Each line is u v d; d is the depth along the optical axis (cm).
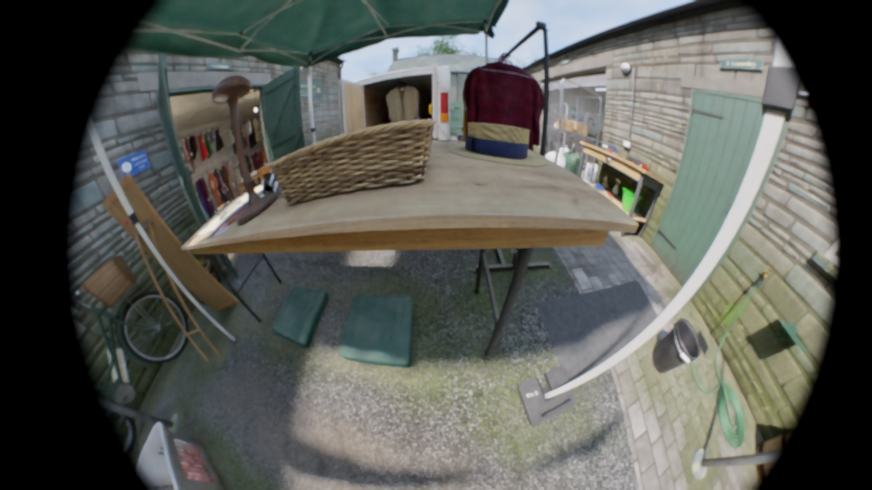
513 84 87.0
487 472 29.5
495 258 123.6
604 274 107.2
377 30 78.3
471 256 125.2
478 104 98.8
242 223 20.2
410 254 126.8
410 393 58.7
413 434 43.7
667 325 58.2
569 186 27.7
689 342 28.5
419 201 20.4
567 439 34.2
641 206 144.3
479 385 62.1
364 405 50.9
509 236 24.8
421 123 18.7
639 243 139.3
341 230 18.7
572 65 175.0
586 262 118.4
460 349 76.1
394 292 101.3
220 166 175.5
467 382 63.5
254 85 73.8
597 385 50.3
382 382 61.2
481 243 25.4
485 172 29.6
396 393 58.0
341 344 68.6
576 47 131.5
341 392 53.2
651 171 113.6
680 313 59.3
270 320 72.1
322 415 41.1
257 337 59.2
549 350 71.5
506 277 110.2
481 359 71.9
